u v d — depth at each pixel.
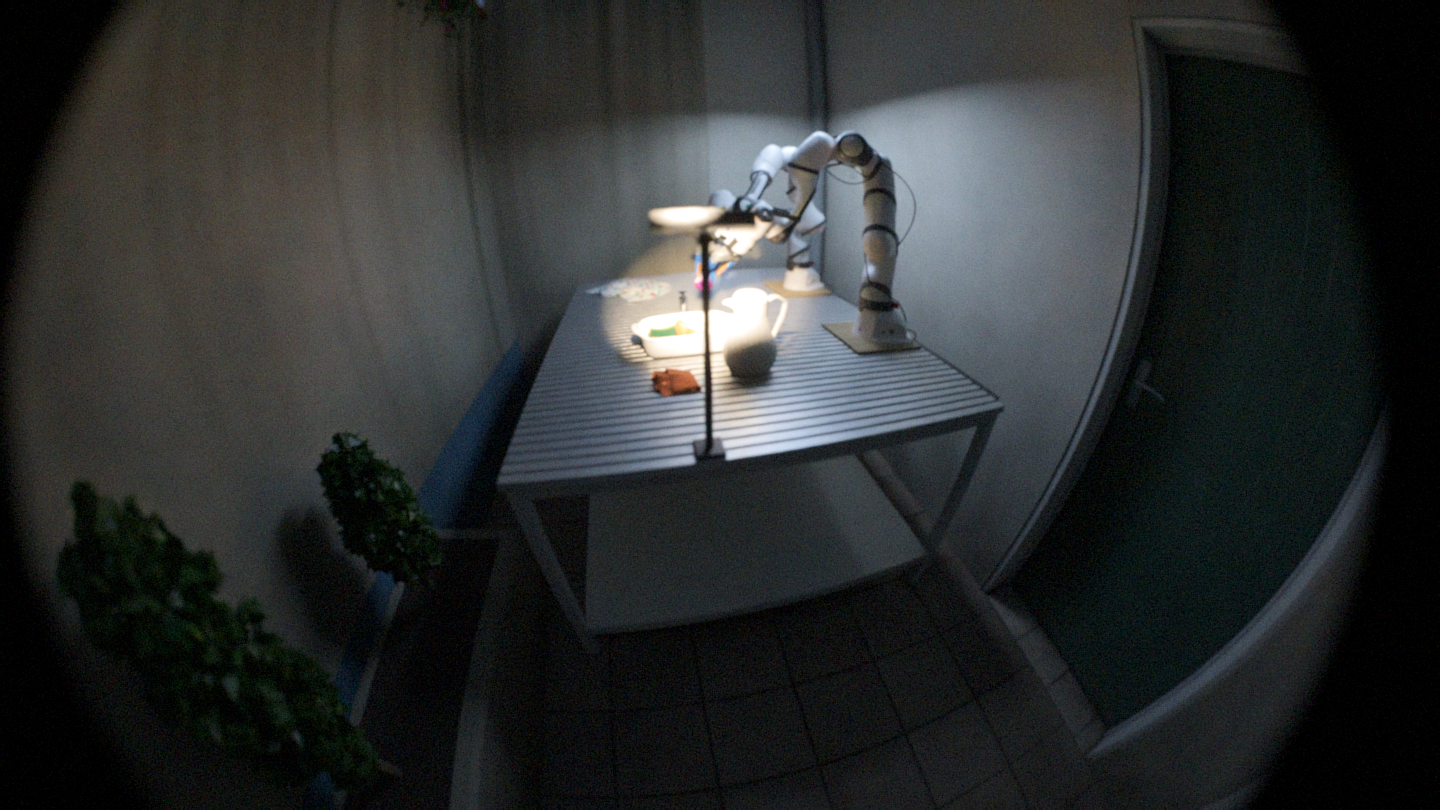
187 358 0.307
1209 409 0.406
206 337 0.356
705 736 0.885
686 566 1.243
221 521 0.352
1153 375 0.603
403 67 0.907
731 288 1.953
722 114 2.017
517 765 0.643
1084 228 0.686
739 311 0.999
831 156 1.078
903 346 1.218
